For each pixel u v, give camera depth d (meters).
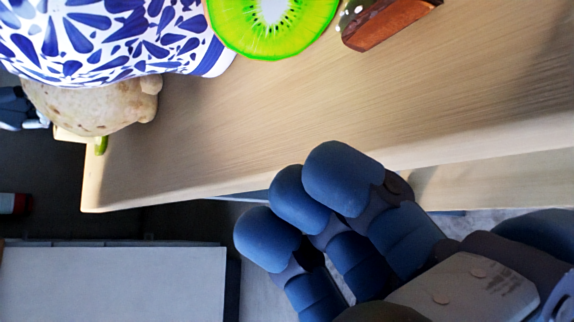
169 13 0.209
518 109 0.110
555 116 0.103
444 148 0.130
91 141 0.589
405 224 0.090
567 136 0.112
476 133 0.119
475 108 0.120
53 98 0.330
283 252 0.111
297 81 0.195
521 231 0.072
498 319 0.055
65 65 0.200
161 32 0.213
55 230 3.012
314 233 0.110
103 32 0.191
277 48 0.177
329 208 0.106
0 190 2.865
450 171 0.891
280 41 0.176
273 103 0.211
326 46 0.180
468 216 1.054
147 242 1.748
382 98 0.149
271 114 0.211
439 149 0.132
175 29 0.218
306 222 0.107
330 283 0.112
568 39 0.103
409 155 0.142
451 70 0.128
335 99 0.171
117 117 0.351
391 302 0.057
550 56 0.105
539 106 0.106
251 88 0.232
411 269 0.088
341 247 0.105
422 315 0.054
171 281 1.765
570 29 0.103
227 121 0.253
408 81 0.141
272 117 0.210
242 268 1.960
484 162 0.832
